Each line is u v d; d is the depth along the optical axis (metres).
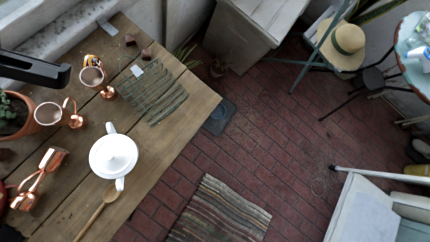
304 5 1.104
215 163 1.320
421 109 1.725
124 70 0.502
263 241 1.300
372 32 1.493
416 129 1.872
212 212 1.248
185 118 0.518
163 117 0.501
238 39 1.163
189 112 0.524
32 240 0.391
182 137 0.506
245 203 1.309
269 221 1.327
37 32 0.440
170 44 1.099
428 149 1.752
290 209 1.391
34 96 0.440
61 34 0.452
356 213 1.214
